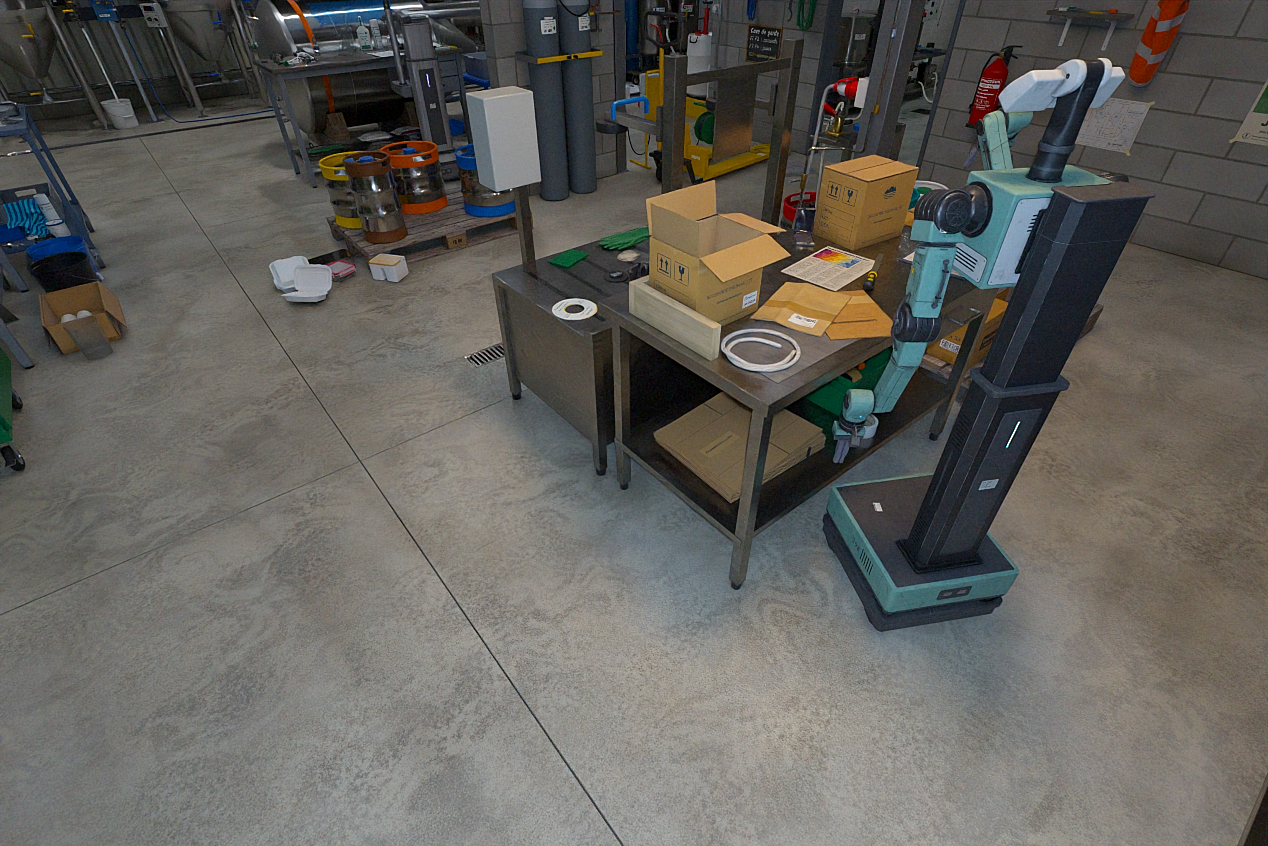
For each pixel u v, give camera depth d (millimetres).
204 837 1488
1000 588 1813
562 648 1872
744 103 2017
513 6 4291
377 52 5314
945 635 1895
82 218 4205
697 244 1575
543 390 2610
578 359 2245
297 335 3350
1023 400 1423
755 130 6277
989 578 1769
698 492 2036
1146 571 2076
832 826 1495
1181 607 1966
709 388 2714
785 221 3797
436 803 1542
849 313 1836
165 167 5810
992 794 1547
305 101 5582
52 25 6299
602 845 1468
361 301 3654
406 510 2326
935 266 1358
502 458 2552
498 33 4314
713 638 1894
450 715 1715
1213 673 1791
